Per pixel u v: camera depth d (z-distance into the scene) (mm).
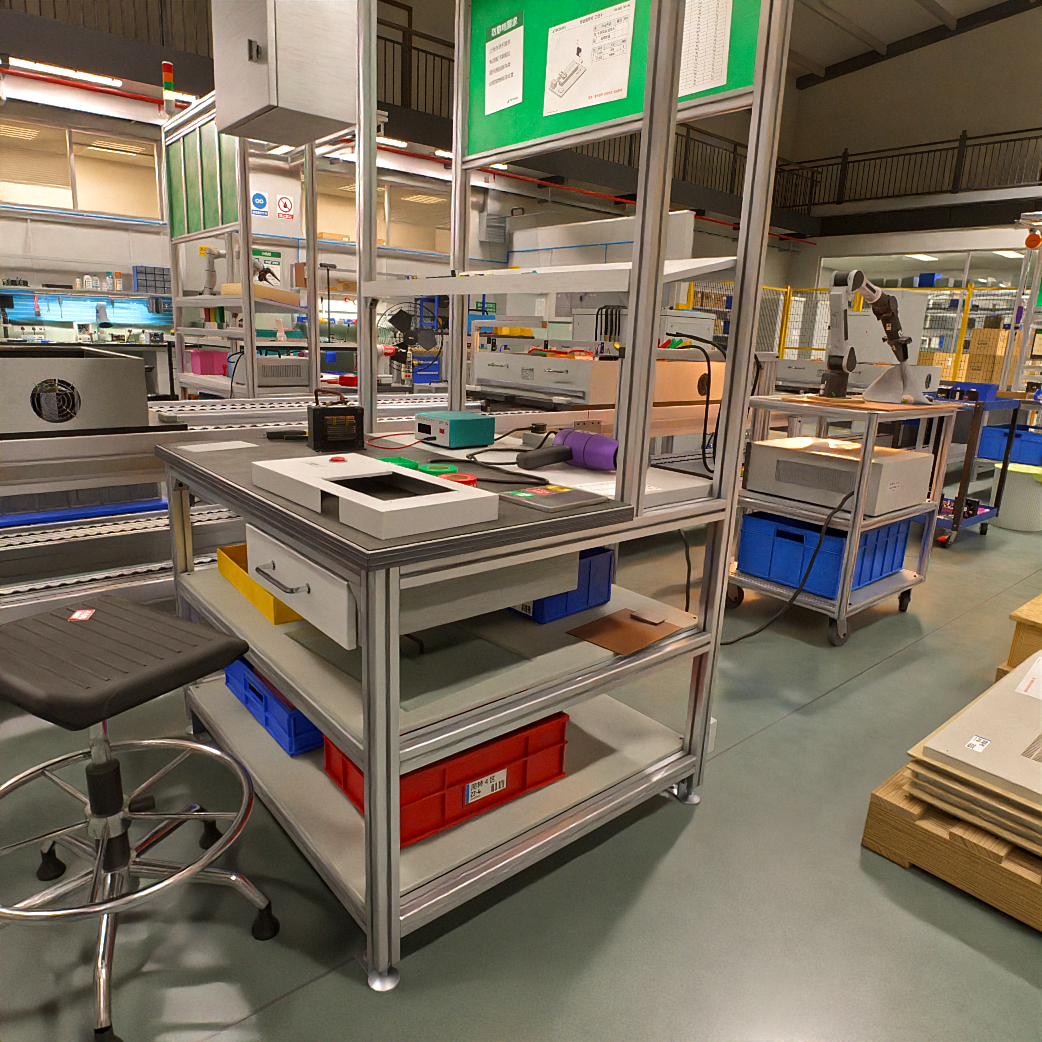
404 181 10380
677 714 2079
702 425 3549
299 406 2909
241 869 1413
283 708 1530
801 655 2508
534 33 1747
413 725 1132
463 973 1204
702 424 3547
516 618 1569
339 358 10338
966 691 2286
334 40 1426
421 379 10426
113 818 1167
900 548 2897
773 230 16086
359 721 1132
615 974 1214
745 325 1403
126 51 7381
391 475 1354
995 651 2604
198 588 1662
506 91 1845
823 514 2523
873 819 1530
